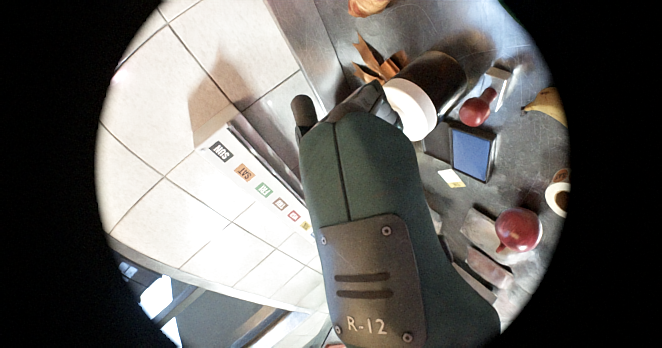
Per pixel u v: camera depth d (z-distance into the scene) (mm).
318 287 946
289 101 469
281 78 435
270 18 369
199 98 365
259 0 343
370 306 59
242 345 1005
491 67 214
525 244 277
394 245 61
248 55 379
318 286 941
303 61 425
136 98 304
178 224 444
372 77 408
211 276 564
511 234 291
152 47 285
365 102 97
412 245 61
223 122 341
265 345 1004
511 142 265
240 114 343
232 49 359
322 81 470
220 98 386
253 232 581
